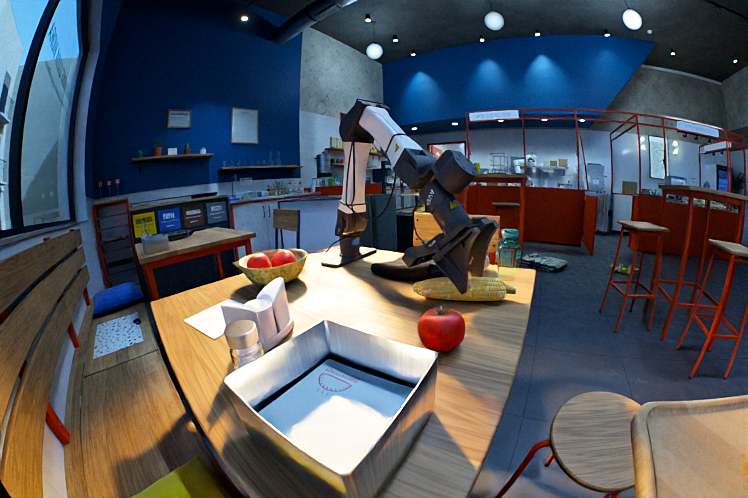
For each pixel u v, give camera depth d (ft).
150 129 6.575
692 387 1.719
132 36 4.485
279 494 0.396
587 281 7.149
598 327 4.512
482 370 0.895
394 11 11.269
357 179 2.244
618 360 3.279
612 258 9.174
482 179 6.892
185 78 7.273
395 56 17.307
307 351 0.817
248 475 0.431
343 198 2.364
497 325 1.214
